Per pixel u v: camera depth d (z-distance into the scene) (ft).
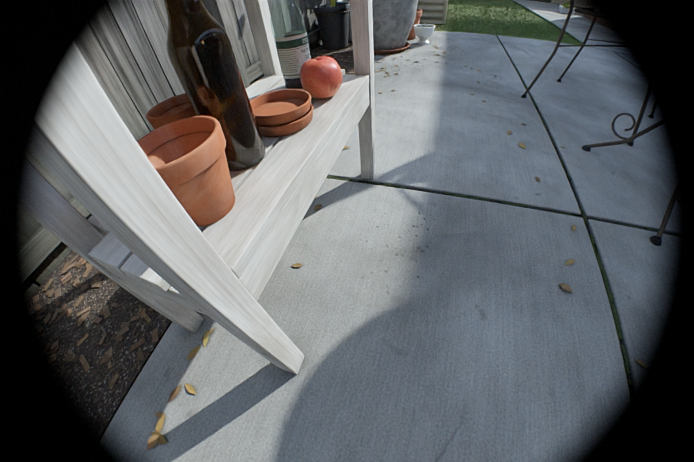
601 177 2.517
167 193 0.540
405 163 2.898
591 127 3.230
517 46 6.214
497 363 1.486
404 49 6.022
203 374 1.580
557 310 1.652
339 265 2.079
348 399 1.443
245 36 4.442
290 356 1.396
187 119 0.909
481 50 5.923
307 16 6.281
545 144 2.987
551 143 2.996
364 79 1.863
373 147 2.487
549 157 2.805
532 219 2.215
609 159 2.722
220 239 0.916
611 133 3.111
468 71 4.848
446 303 1.788
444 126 3.394
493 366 1.478
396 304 1.820
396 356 1.586
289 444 1.300
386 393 1.448
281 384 1.523
